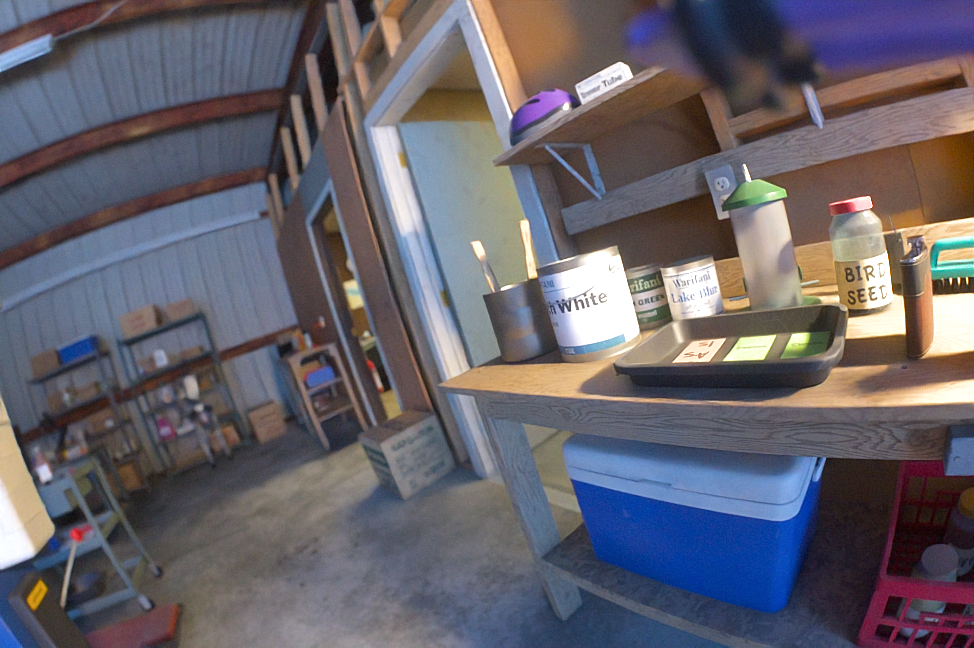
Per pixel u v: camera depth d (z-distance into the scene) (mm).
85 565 1589
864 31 63
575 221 1126
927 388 235
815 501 622
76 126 1981
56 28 957
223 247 4658
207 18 2027
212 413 3797
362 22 3068
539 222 1234
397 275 2195
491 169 2281
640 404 488
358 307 5679
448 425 2316
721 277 848
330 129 2310
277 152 3843
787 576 514
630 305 738
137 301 3835
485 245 2206
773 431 415
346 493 2381
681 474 629
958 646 204
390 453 2105
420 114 2343
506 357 924
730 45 72
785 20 58
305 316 4553
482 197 2221
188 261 4333
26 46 807
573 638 939
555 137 889
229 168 4475
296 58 2932
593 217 1075
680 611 649
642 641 848
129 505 2391
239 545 1882
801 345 441
